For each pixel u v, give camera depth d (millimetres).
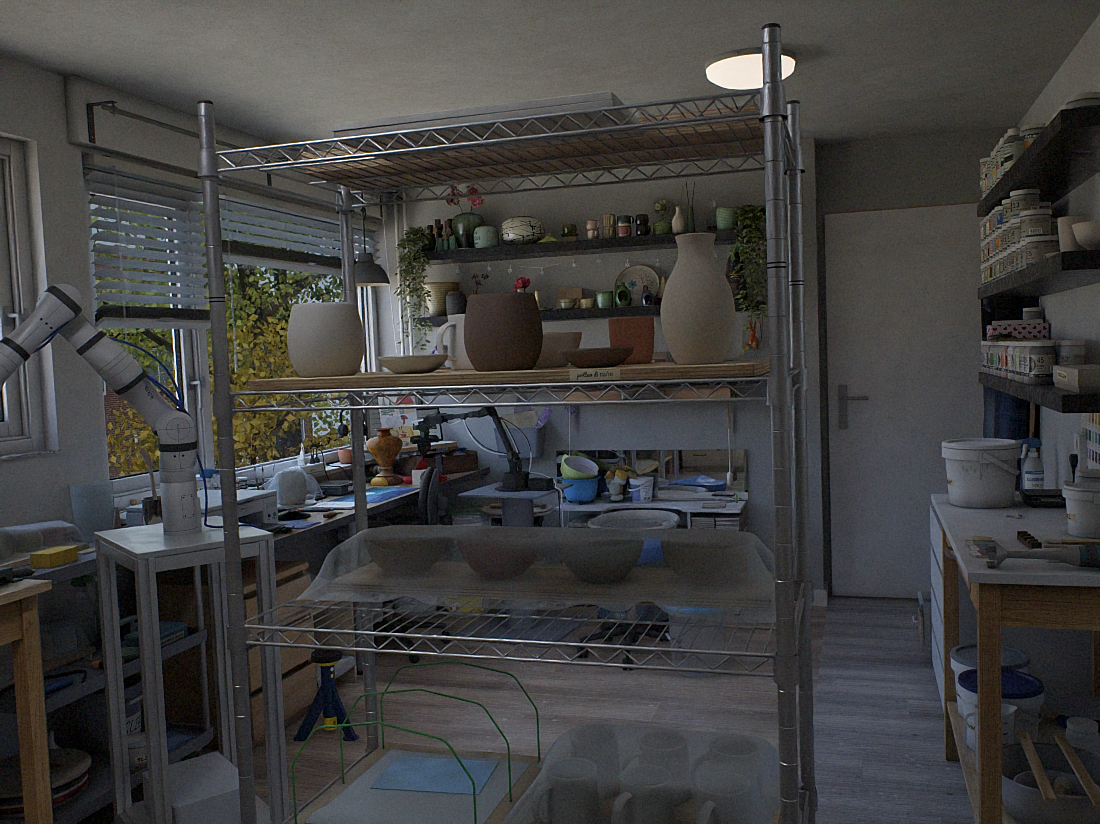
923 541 5088
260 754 3443
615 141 1570
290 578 3757
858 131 4835
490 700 3892
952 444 2978
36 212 3331
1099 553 2114
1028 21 3232
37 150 3313
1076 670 3132
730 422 5174
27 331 2365
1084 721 2613
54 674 2900
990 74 3871
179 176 3952
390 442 4925
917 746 3301
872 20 3161
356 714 3796
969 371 4962
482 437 5601
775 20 3124
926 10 3084
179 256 3978
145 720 2414
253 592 3528
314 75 3532
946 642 3153
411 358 1523
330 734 3603
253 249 4473
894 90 4063
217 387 1551
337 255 5264
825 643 4465
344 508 4214
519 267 5459
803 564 1720
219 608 2884
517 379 1422
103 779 2984
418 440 5000
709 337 1391
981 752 2203
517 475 4786
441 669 4301
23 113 3260
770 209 1280
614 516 5110
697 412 5222
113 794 2738
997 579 2143
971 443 3044
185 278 4010
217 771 2717
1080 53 3458
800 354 1696
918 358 5029
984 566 2209
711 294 1385
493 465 5593
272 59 3327
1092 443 3380
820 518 5073
